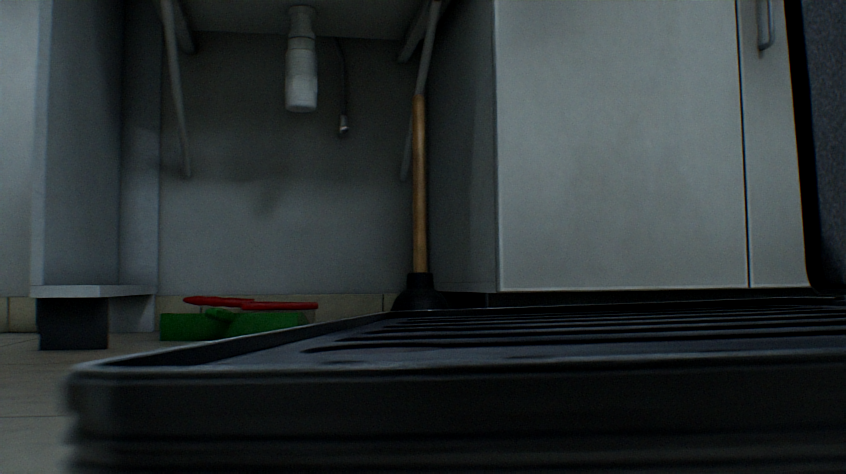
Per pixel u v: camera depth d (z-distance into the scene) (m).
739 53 1.288
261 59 1.679
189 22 1.518
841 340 0.225
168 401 0.144
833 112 0.551
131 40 1.616
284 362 0.223
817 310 0.454
